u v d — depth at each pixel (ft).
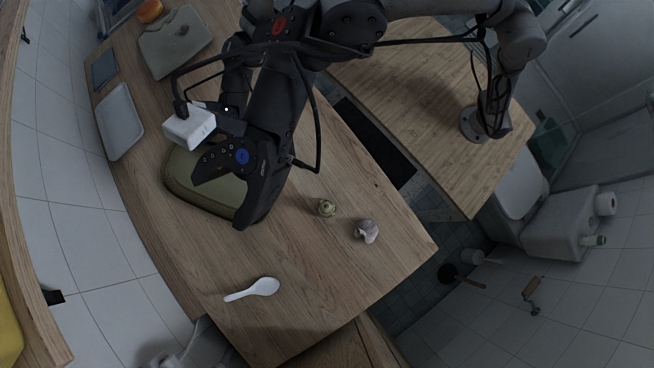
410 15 0.752
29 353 0.233
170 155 2.105
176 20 2.259
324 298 2.006
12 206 0.335
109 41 2.342
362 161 2.187
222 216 2.044
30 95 1.114
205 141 1.921
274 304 1.984
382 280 2.042
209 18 2.387
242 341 1.919
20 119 0.953
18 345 0.205
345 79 2.183
